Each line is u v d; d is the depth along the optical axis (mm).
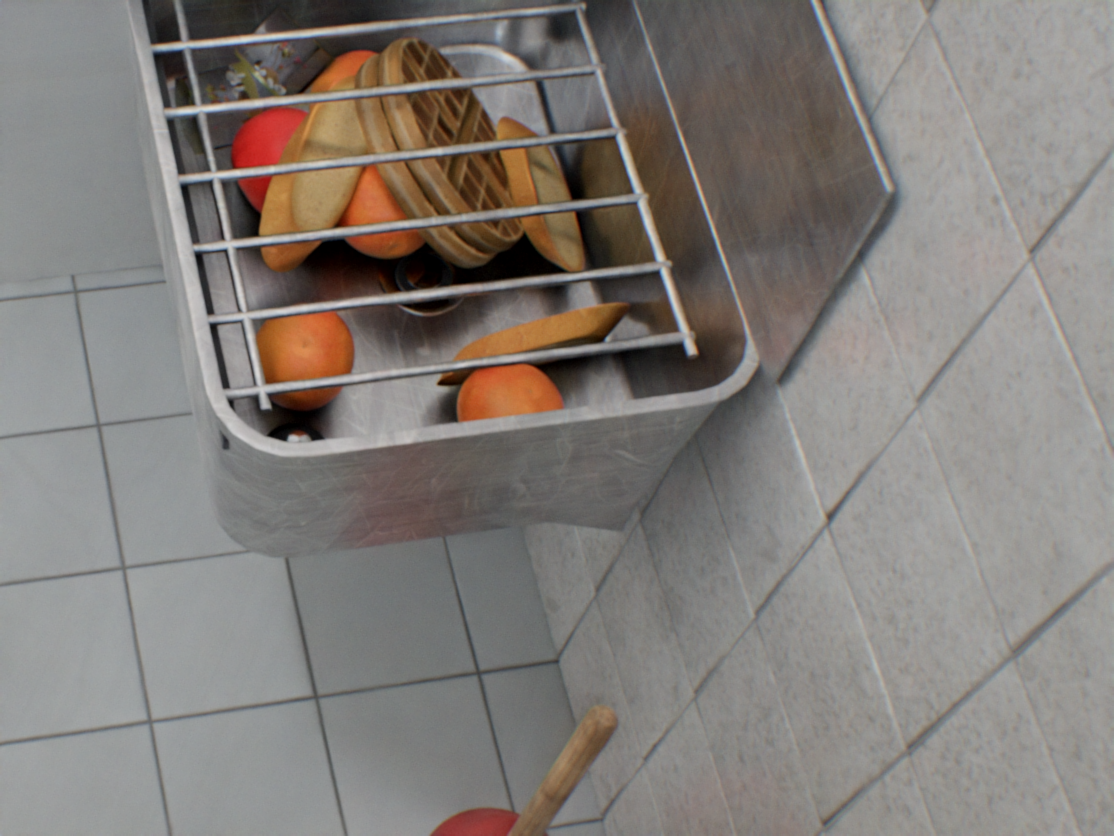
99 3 1694
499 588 1928
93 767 1816
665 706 1623
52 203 1937
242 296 1358
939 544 1148
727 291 1367
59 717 1835
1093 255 964
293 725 1848
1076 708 1029
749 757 1464
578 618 1817
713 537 1478
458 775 1838
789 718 1385
